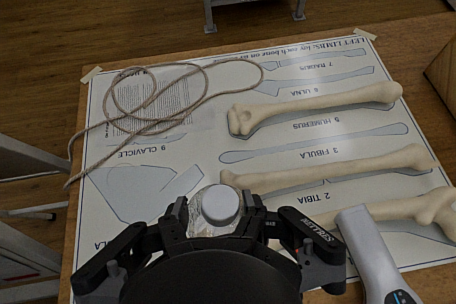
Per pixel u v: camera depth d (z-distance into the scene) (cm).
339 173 44.9
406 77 58.5
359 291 40.4
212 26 179.6
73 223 46.4
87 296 13.0
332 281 13.5
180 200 21.6
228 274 8.7
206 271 8.7
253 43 64.5
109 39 181.8
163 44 178.2
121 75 61.1
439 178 47.9
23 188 135.2
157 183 49.1
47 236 124.2
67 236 45.4
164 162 51.0
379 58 61.1
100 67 62.5
